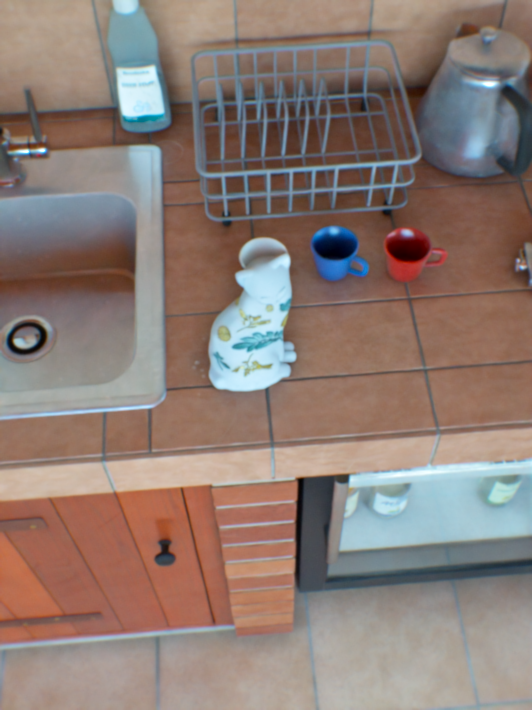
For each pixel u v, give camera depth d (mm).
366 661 1717
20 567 1361
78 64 1259
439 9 1231
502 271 1133
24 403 1024
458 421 1004
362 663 1715
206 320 1094
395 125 1299
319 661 1718
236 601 1535
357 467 1049
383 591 1798
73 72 1270
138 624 1671
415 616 1767
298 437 995
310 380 1040
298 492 1437
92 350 1263
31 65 1254
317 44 1230
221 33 1235
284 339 1075
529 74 1344
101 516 1219
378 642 1738
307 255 1154
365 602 1785
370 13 1230
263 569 1406
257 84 1316
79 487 1031
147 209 1203
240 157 1264
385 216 1192
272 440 995
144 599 1546
